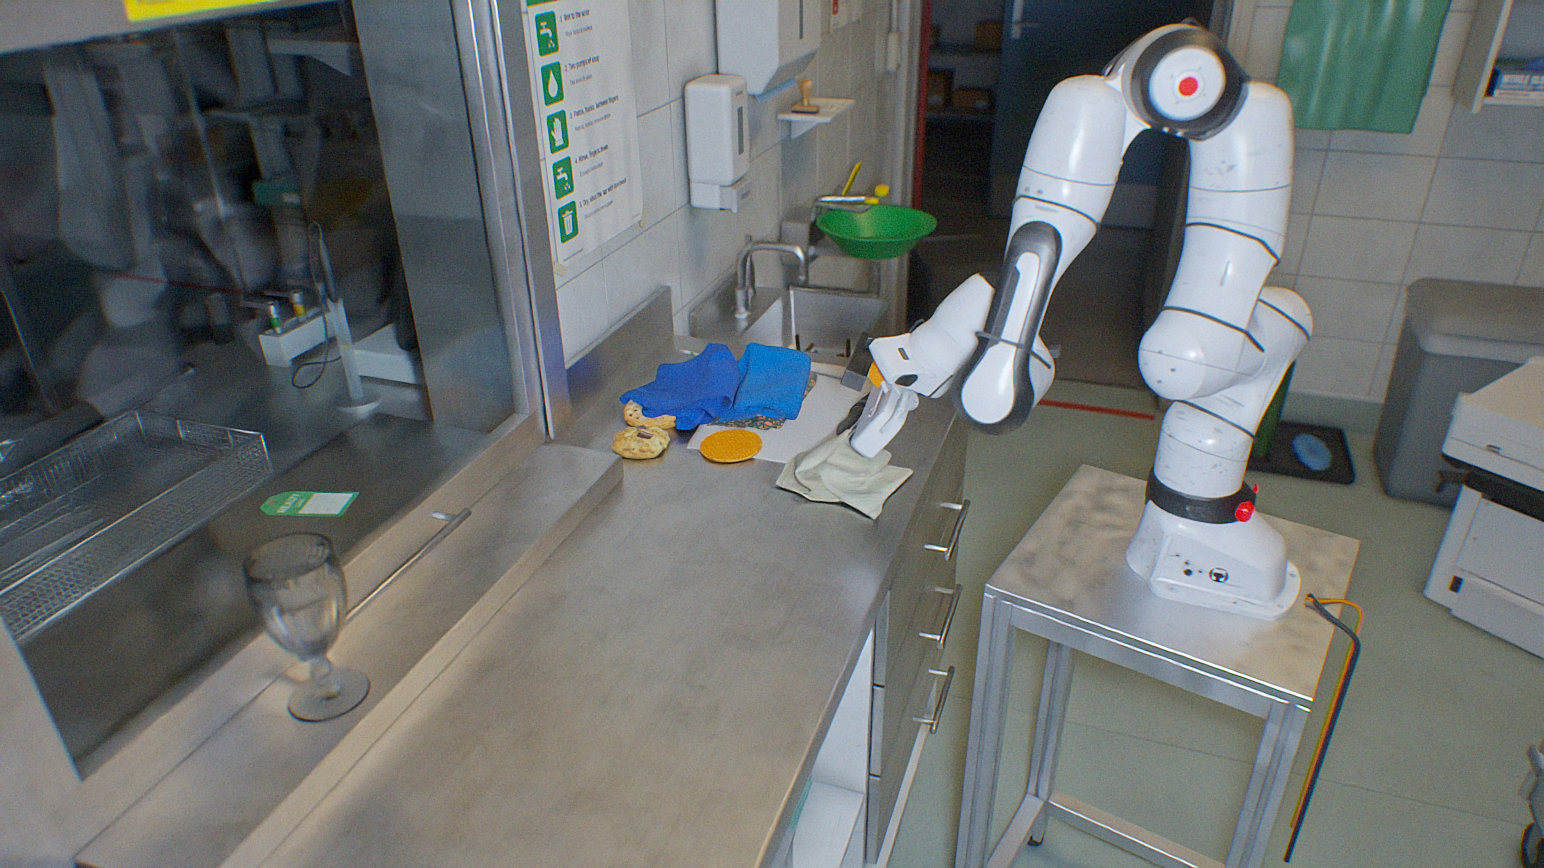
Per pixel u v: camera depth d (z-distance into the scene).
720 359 1.752
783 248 2.145
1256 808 1.302
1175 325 1.203
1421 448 3.056
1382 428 3.302
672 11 1.833
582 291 1.682
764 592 1.285
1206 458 1.297
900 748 1.679
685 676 1.152
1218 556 1.335
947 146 7.277
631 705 1.113
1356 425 3.494
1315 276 3.324
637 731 1.079
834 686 1.135
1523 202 3.037
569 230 1.611
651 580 1.310
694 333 2.121
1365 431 3.493
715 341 1.978
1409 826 2.083
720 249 2.217
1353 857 2.020
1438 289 3.050
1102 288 4.775
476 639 1.213
